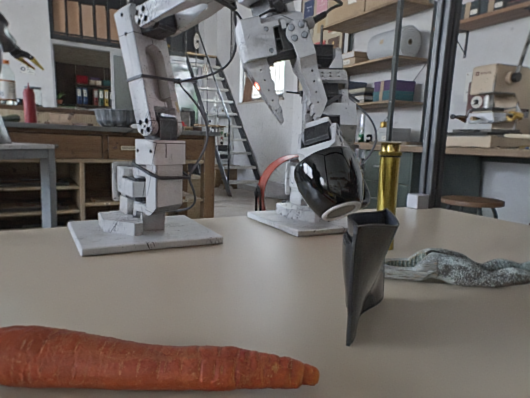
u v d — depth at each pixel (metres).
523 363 0.278
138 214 0.575
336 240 0.575
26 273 0.413
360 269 0.287
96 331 0.297
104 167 2.807
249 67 0.432
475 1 2.972
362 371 0.256
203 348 0.231
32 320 0.313
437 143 0.864
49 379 0.223
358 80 4.290
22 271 0.418
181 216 0.658
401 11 3.320
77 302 0.345
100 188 2.813
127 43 0.513
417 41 3.518
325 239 0.578
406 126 3.770
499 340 0.306
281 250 0.514
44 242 0.524
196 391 0.231
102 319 0.315
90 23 7.546
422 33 3.610
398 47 3.354
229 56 7.965
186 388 0.225
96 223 0.592
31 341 0.227
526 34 2.907
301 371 0.229
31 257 0.463
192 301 0.350
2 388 0.235
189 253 0.489
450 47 0.851
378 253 0.303
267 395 0.229
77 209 2.330
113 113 2.446
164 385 0.223
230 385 0.224
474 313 0.351
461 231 0.666
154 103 0.516
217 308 0.337
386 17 3.755
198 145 2.494
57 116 2.174
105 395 0.227
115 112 2.449
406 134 3.593
